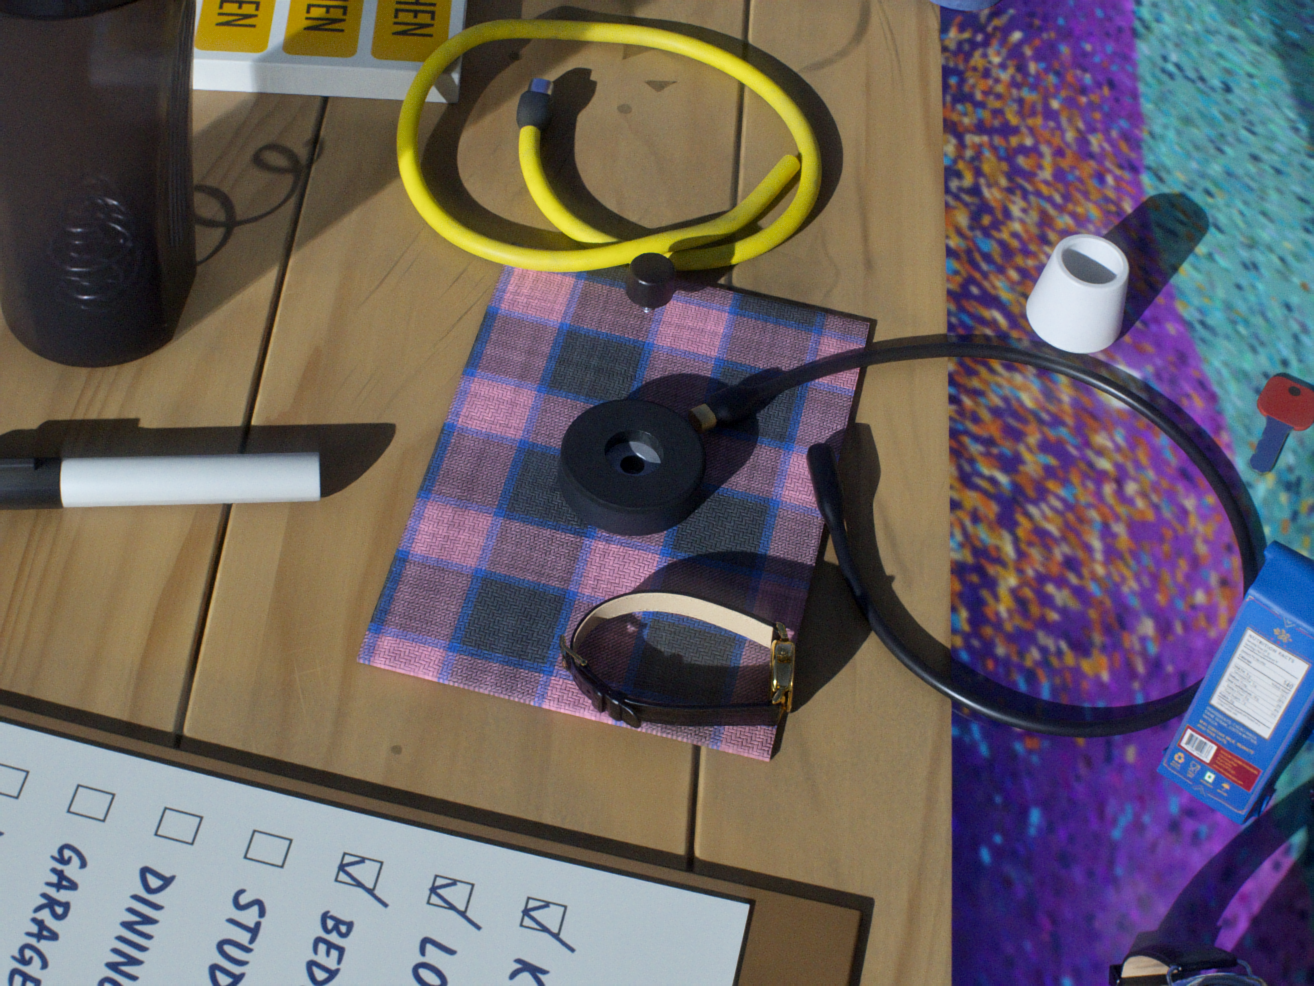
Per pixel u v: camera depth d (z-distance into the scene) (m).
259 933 0.697
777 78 0.967
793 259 0.903
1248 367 0.891
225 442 0.820
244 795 0.726
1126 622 0.809
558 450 0.829
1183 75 0.996
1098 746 0.775
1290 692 0.699
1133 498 0.844
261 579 0.785
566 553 0.802
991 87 0.976
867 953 0.721
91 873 0.703
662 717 0.756
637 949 0.707
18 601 0.769
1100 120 0.971
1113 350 0.889
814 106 0.959
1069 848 0.750
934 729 0.775
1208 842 0.756
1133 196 0.944
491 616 0.782
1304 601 0.679
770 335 0.874
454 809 0.738
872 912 0.730
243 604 0.778
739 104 0.958
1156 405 0.873
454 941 0.702
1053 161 0.952
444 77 0.927
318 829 0.721
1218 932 0.735
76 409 0.822
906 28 0.997
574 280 0.881
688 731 0.762
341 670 0.766
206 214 0.887
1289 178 0.962
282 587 0.784
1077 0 1.020
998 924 0.730
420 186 0.894
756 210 0.907
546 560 0.799
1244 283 0.919
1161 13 1.021
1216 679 0.716
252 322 0.855
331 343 0.853
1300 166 0.967
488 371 0.849
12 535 0.785
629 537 0.809
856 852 0.743
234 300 0.861
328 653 0.769
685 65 0.967
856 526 0.825
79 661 0.757
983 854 0.745
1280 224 0.943
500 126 0.933
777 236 0.899
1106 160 0.956
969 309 0.894
